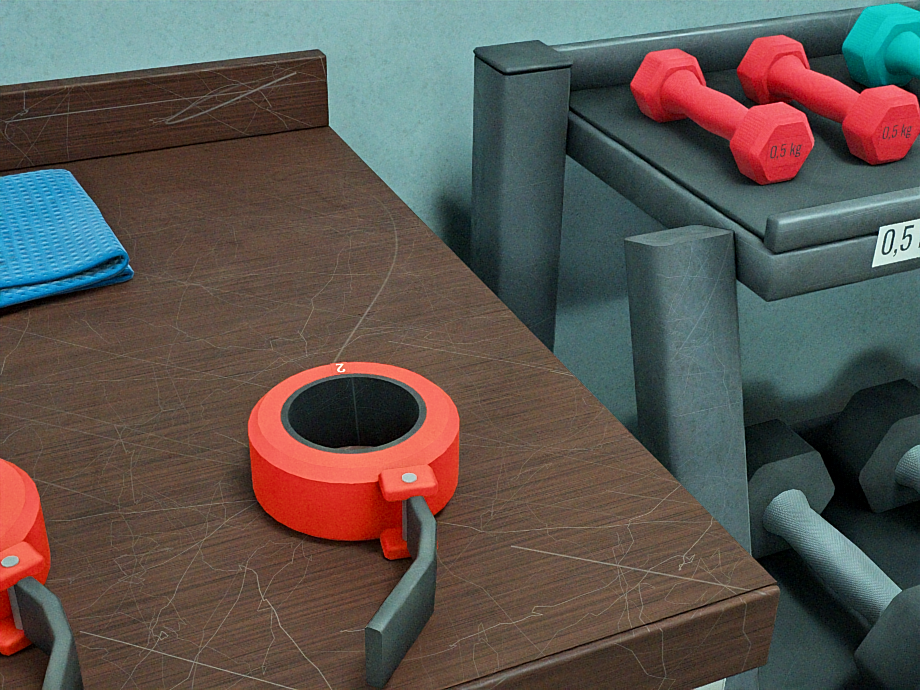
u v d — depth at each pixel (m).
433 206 0.927
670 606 0.440
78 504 0.485
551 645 0.423
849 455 0.950
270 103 0.819
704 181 0.720
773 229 0.644
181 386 0.560
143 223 0.708
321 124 0.841
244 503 0.487
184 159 0.791
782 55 0.813
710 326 0.676
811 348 1.172
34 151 0.771
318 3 0.817
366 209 0.729
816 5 0.984
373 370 0.509
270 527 0.475
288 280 0.650
